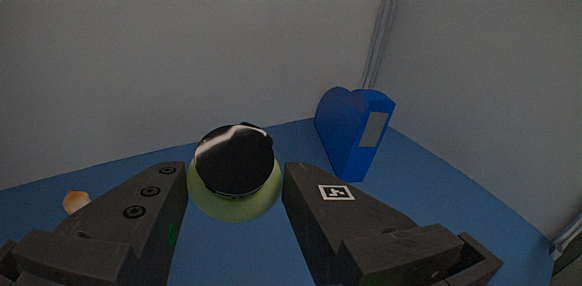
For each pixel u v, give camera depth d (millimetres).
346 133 519
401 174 604
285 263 358
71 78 348
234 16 480
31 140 340
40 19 236
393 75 776
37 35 249
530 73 386
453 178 608
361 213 78
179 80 504
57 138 386
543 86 362
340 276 53
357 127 464
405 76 736
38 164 375
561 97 321
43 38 262
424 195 536
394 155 682
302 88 728
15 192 328
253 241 390
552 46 302
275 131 724
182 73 498
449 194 544
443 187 568
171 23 414
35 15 223
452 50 566
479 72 517
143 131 521
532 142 423
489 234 417
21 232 256
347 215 77
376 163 637
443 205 506
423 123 728
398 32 699
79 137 423
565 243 295
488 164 555
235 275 327
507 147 494
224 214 106
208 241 376
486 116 535
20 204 309
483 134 555
